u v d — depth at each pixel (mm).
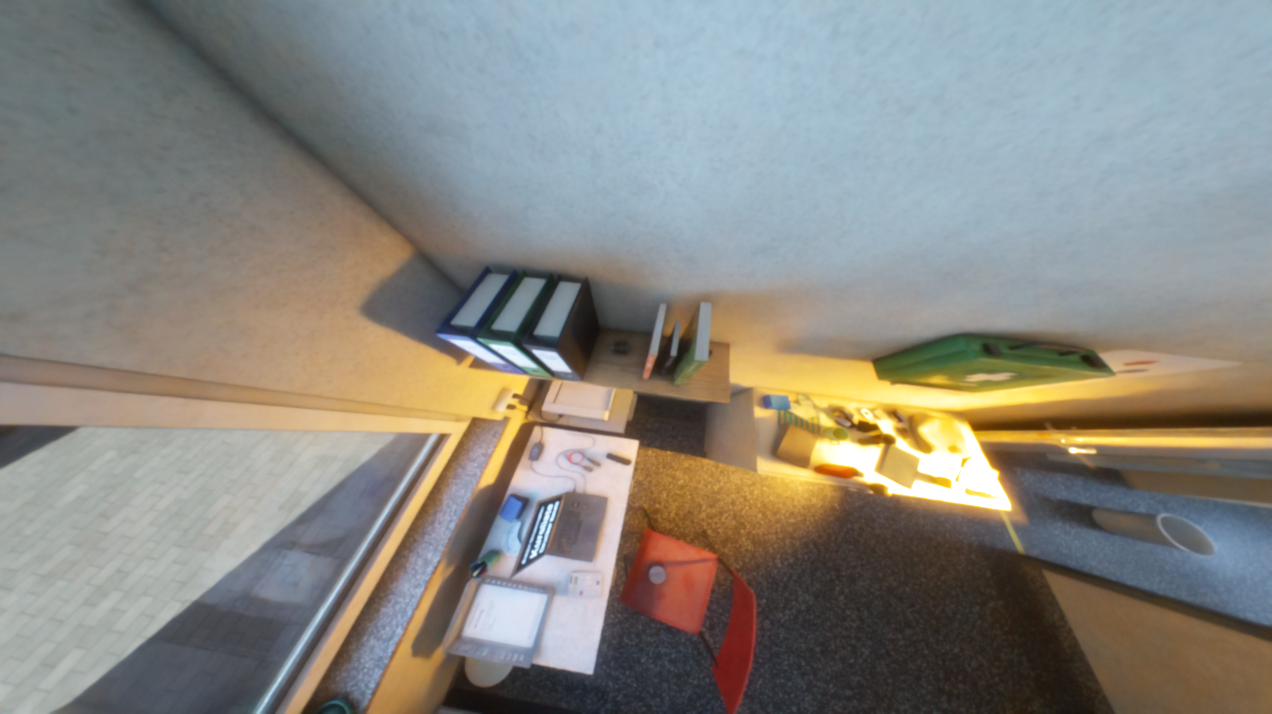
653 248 489
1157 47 202
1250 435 746
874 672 1377
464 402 885
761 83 252
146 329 297
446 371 771
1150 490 1853
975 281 459
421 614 915
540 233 492
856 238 407
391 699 859
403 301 591
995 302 504
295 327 421
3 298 229
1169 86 220
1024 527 1763
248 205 348
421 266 615
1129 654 1261
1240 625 1057
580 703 1291
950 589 1573
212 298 336
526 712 1238
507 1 225
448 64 271
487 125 322
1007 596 1563
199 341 334
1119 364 661
